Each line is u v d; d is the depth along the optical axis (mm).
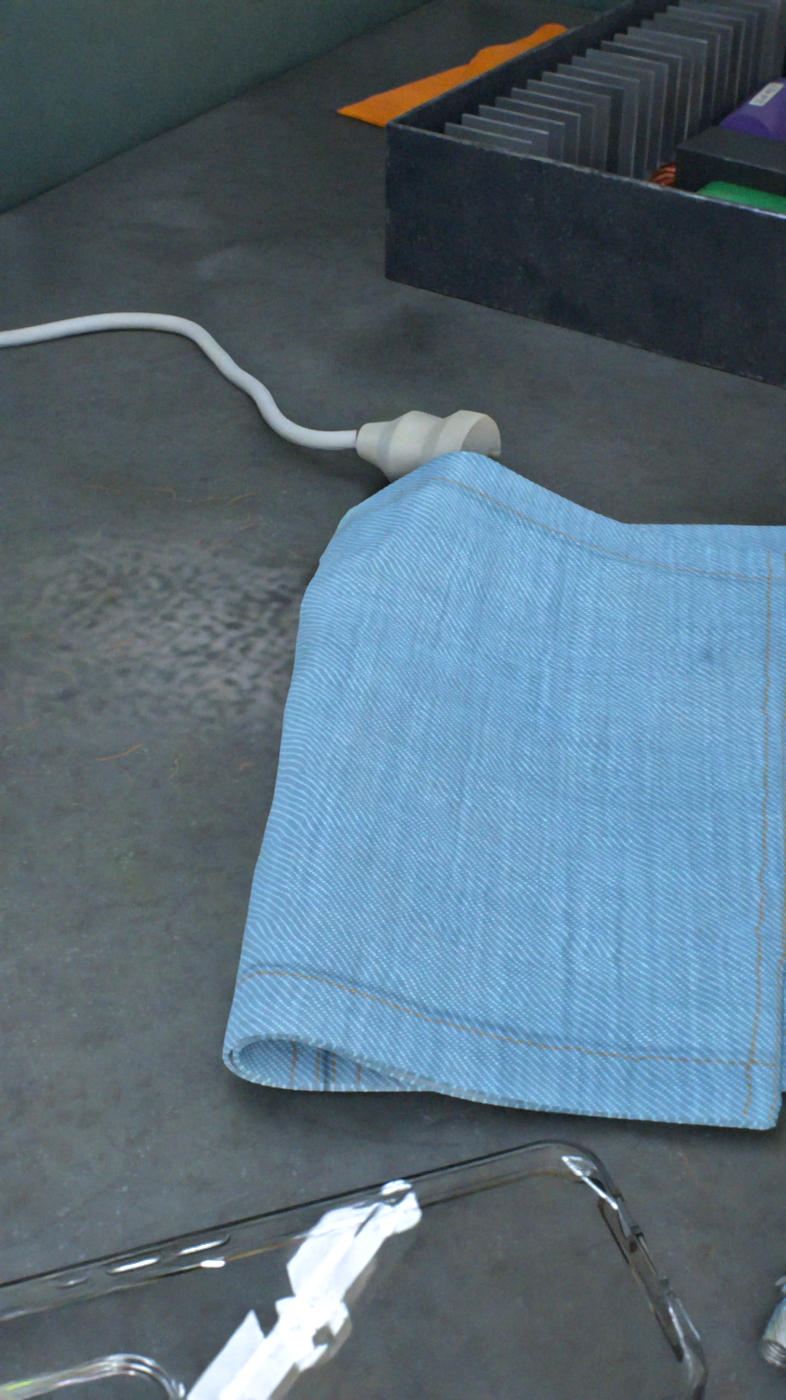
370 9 1146
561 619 613
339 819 500
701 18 973
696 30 948
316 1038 443
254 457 714
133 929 505
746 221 736
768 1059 459
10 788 553
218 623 623
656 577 635
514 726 562
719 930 497
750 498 692
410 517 620
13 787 553
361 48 1115
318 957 462
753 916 501
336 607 581
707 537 663
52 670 601
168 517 678
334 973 459
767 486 699
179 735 574
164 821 541
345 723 532
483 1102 450
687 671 592
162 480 700
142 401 750
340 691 543
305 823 496
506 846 517
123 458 713
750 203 774
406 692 555
